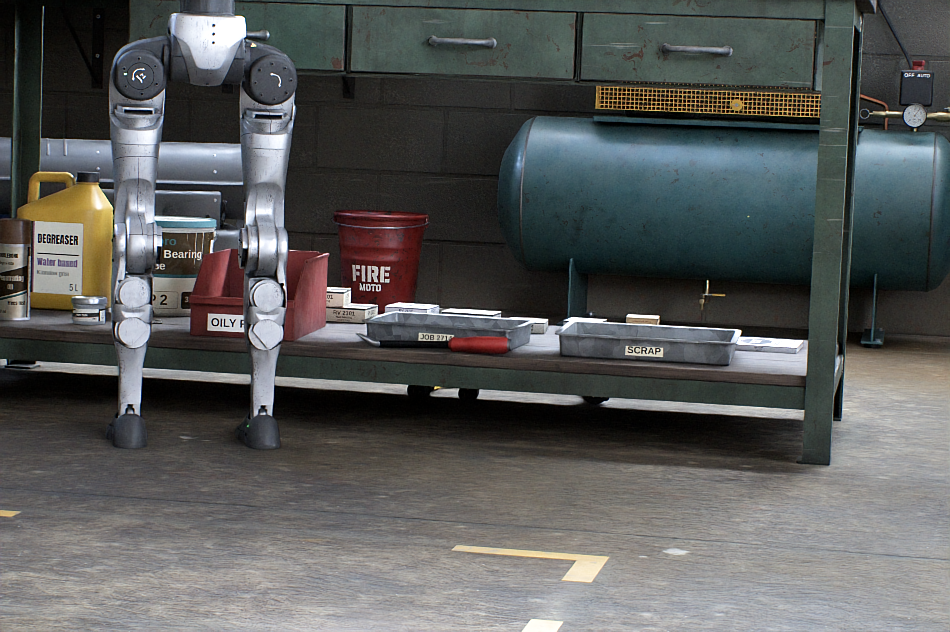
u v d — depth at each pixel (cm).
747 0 408.7
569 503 363.4
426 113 683.3
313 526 336.0
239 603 284.0
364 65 422.5
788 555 328.1
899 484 394.6
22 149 506.9
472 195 682.7
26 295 455.7
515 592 296.5
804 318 666.8
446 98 681.7
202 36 396.8
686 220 623.7
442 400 480.2
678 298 673.4
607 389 419.6
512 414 463.1
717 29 409.5
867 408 494.0
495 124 679.6
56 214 475.9
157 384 488.0
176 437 415.7
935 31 652.8
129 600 283.3
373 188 688.4
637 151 629.0
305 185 692.4
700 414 474.1
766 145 624.9
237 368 433.0
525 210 631.9
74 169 592.9
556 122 642.0
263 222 407.0
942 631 283.7
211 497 356.4
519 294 682.6
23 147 506.8
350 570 306.1
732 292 670.2
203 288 447.1
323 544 322.9
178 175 598.5
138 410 405.5
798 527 350.4
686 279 672.5
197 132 697.5
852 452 429.5
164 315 473.8
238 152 605.0
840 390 472.2
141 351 403.9
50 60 704.5
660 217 624.9
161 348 435.6
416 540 328.5
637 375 419.2
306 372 430.4
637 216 626.1
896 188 612.8
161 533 326.3
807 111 625.3
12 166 502.9
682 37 410.8
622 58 413.2
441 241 686.1
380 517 345.2
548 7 415.7
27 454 390.4
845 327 470.9
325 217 692.0
